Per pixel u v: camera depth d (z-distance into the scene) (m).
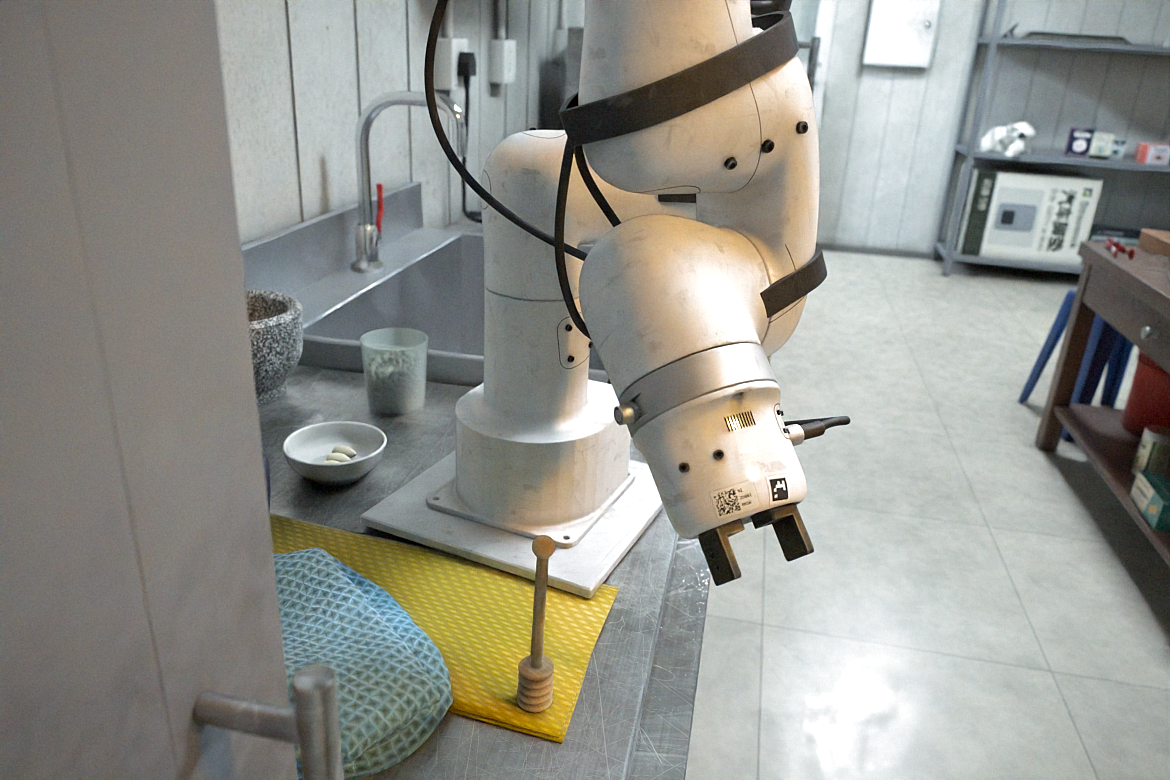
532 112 2.209
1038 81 4.877
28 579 0.184
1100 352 2.799
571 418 0.640
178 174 0.216
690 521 0.395
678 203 0.603
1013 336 3.960
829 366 3.459
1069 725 1.645
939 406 3.121
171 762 0.244
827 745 1.570
